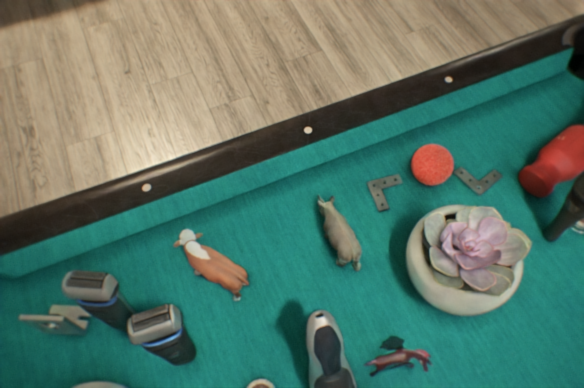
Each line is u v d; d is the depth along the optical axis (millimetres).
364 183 847
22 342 710
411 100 892
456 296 647
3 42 2098
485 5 2213
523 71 926
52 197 1704
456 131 905
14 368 692
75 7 2216
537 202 825
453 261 675
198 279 757
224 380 680
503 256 661
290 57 2054
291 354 698
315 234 796
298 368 688
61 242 747
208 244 788
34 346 707
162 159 1785
